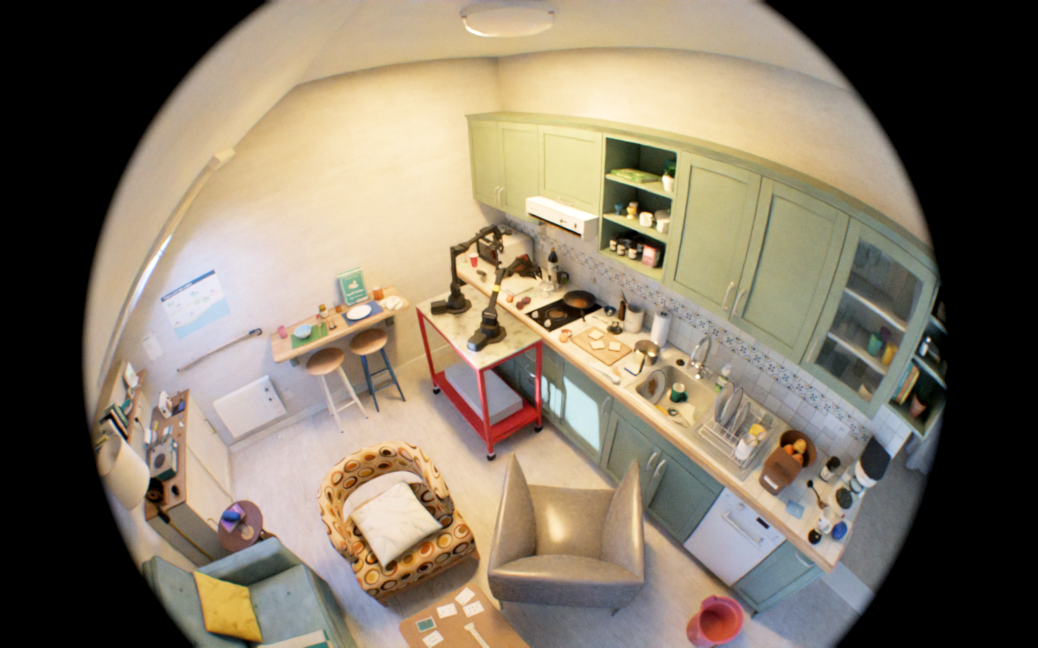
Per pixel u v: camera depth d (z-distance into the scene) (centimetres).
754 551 155.1
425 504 207.5
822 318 117.0
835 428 148.7
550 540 182.2
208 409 249.9
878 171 85.6
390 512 191.1
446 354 380.8
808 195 102.5
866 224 85.1
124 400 162.8
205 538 172.1
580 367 226.3
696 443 174.9
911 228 81.0
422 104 239.8
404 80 220.7
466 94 253.5
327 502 175.8
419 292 328.9
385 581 172.4
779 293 132.1
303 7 27.6
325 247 257.6
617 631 178.1
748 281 142.6
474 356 231.4
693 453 171.2
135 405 160.1
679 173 148.5
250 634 123.3
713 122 147.8
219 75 26.0
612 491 207.9
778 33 53.5
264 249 228.0
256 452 283.6
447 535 192.8
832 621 139.4
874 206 95.8
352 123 219.0
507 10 77.6
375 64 188.2
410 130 247.1
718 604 167.4
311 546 221.4
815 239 108.3
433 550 186.1
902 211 82.4
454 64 232.7
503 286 295.9
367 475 207.4
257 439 293.2
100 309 43.6
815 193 98.9
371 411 323.1
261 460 277.2
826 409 152.4
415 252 306.5
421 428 307.6
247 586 154.5
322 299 276.9
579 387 241.9
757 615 160.4
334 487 187.4
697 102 148.6
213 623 107.1
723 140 148.8
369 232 273.3
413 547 186.3
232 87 38.4
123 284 67.9
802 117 106.6
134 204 31.5
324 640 137.0
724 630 161.8
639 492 176.2
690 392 215.8
